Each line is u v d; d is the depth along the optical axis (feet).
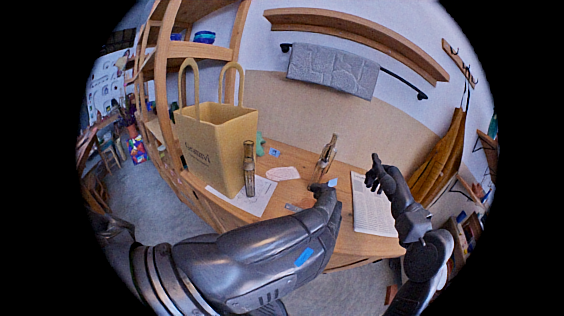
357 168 1.608
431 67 0.437
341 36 0.895
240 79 0.802
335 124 1.497
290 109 1.605
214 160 0.689
